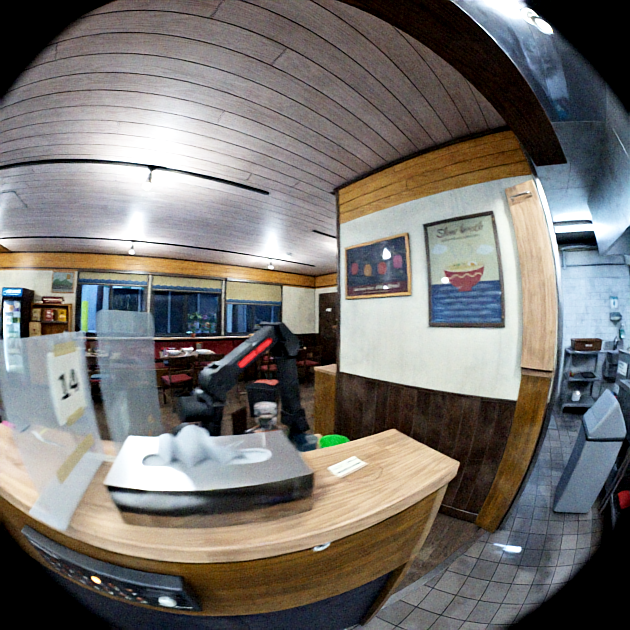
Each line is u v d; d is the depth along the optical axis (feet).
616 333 3.789
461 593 0.965
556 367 2.173
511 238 2.873
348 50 1.802
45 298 7.554
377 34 1.411
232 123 3.416
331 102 2.991
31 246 6.004
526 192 2.269
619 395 1.530
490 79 1.082
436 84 2.121
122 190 4.892
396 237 4.731
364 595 0.915
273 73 2.290
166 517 0.510
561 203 3.830
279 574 0.580
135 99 2.046
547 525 1.297
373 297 5.223
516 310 2.864
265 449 0.928
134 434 6.121
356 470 1.049
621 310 3.530
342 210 6.057
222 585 0.471
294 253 13.588
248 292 17.015
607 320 4.356
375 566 0.796
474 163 3.199
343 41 1.634
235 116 3.230
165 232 8.917
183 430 0.735
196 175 5.012
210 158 4.476
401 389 4.595
